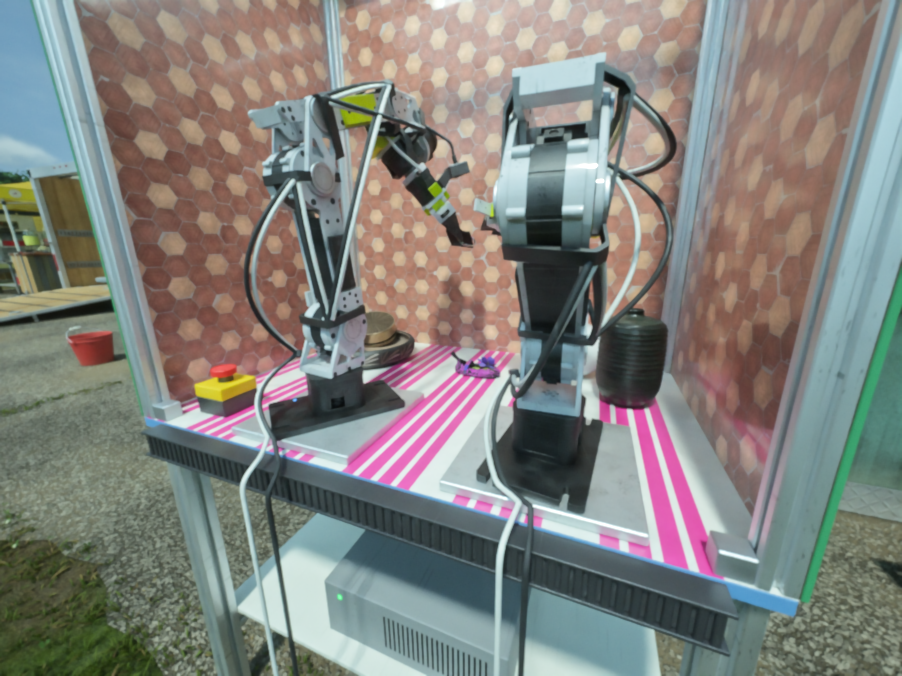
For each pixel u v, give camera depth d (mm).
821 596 1013
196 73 645
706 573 313
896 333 1167
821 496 266
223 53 686
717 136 617
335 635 704
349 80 954
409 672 642
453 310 1002
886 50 215
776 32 427
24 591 1041
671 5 677
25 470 1616
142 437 1885
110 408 2233
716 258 561
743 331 437
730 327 479
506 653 561
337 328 547
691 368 642
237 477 499
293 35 829
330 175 492
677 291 760
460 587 669
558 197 228
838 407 249
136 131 571
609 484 408
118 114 549
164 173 611
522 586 317
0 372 2906
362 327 582
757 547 308
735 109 541
